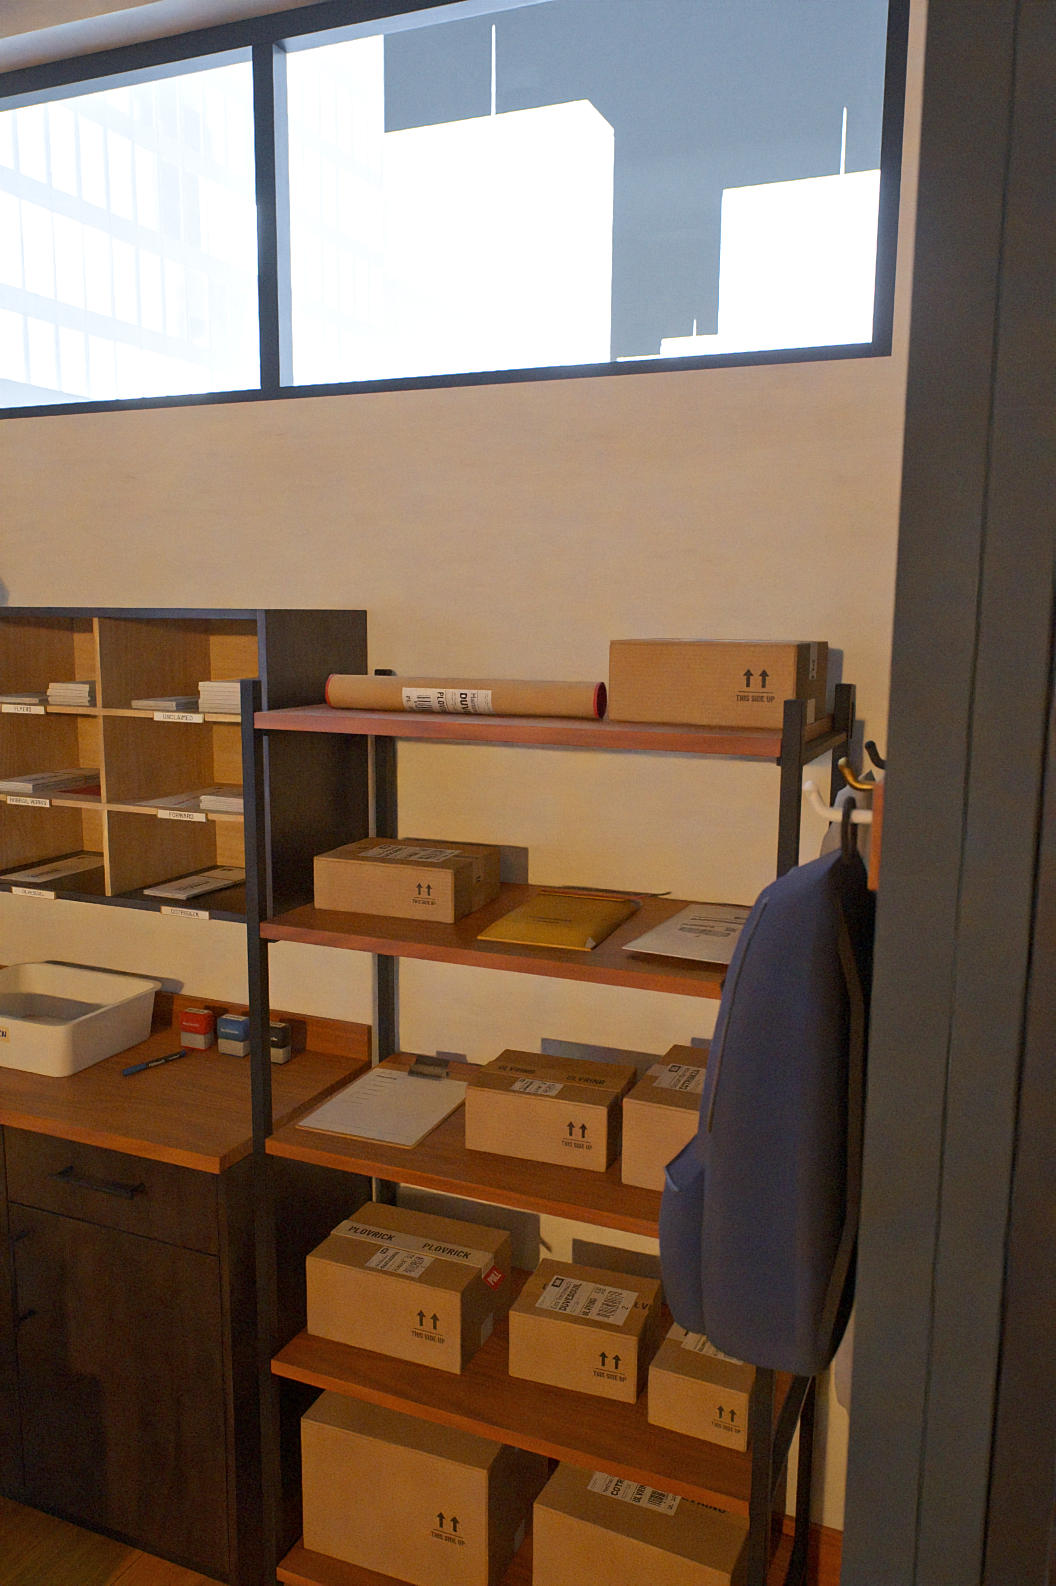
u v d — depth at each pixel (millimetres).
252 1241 2102
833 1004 1017
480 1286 2079
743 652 1701
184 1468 2150
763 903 1051
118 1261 2143
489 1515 2019
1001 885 871
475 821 2282
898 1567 975
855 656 1965
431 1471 2037
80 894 2261
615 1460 1823
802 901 1023
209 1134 2084
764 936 1029
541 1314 1993
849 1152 1014
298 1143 1983
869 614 1947
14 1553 2314
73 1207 2169
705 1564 1882
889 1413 960
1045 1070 879
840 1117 1052
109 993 2595
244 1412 2116
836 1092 1035
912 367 847
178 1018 2612
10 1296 2267
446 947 1811
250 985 1967
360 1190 2441
